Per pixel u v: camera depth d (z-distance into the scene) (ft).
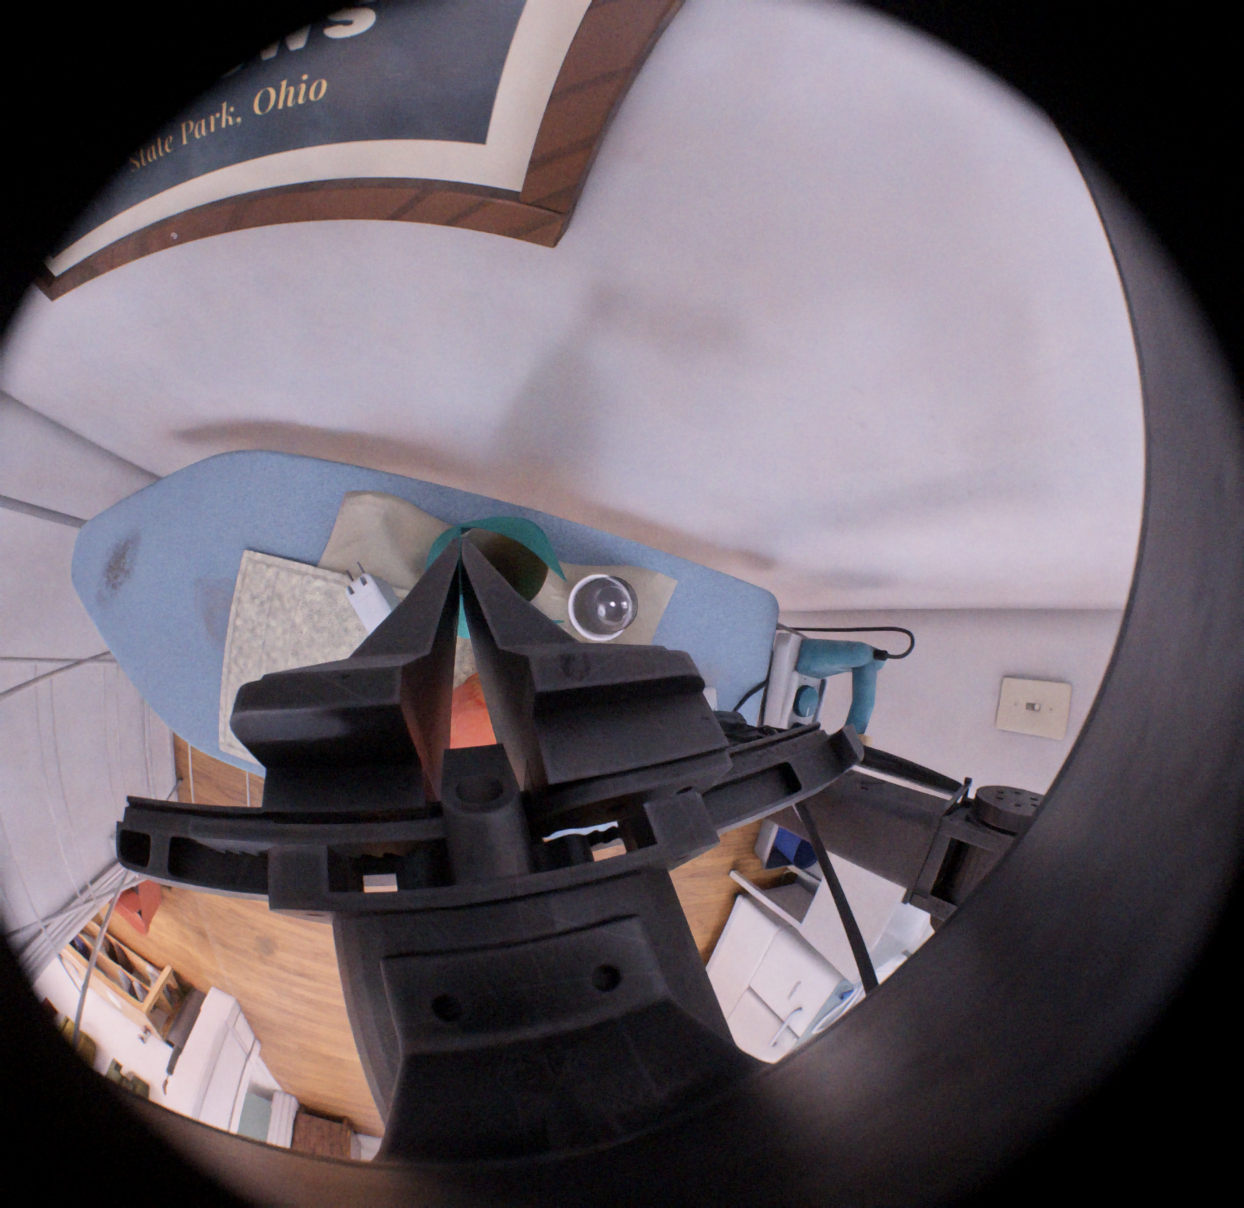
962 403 0.458
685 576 1.566
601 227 0.372
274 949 2.949
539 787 0.181
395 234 0.360
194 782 2.746
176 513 0.841
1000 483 0.593
